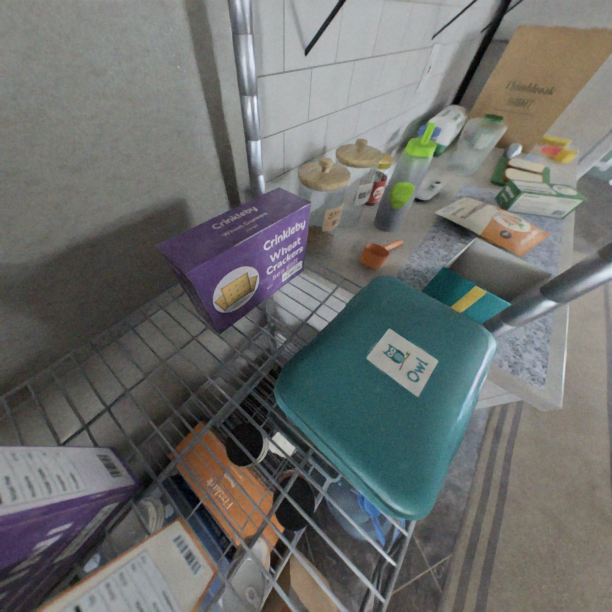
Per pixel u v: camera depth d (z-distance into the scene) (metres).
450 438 0.172
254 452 0.430
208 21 0.243
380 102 0.600
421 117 0.920
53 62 0.182
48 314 0.277
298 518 0.375
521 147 0.933
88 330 0.328
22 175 0.202
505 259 0.400
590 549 0.851
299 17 0.307
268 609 0.631
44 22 0.169
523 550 0.847
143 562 0.133
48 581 0.168
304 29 0.322
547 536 0.871
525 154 0.935
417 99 0.784
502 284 0.425
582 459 1.025
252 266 0.275
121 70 0.213
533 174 0.764
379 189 0.609
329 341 0.220
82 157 0.225
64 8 0.173
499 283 0.428
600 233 2.121
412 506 0.149
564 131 1.023
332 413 0.181
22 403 0.281
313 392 0.190
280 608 0.561
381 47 0.478
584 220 2.254
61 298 0.279
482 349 0.218
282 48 0.313
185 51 0.242
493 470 0.995
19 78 0.174
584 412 1.148
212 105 0.292
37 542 0.136
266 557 0.420
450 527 0.884
